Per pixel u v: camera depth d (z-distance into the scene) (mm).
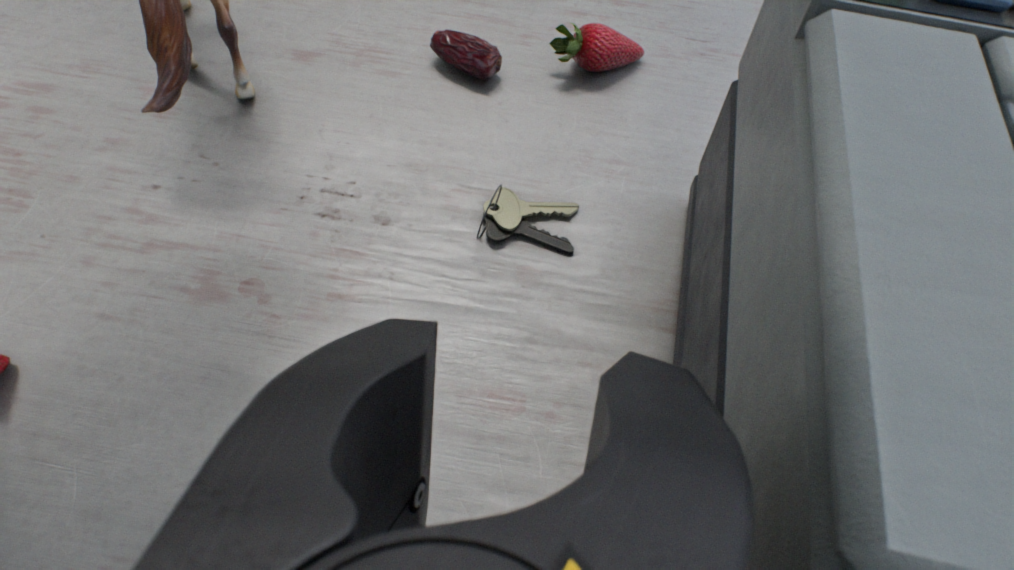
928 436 110
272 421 102
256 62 401
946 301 127
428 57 413
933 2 205
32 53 395
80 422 264
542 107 392
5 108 366
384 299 307
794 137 177
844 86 165
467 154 365
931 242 136
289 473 91
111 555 236
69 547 237
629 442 107
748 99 248
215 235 323
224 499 86
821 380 131
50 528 240
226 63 399
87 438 260
